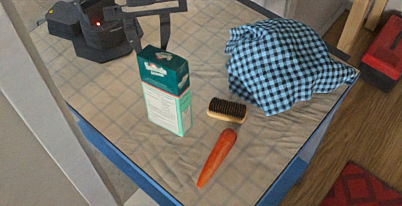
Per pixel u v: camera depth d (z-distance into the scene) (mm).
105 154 1464
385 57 1809
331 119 1180
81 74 1024
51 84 665
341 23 2199
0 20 499
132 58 1054
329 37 2133
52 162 792
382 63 1793
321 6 1836
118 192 1621
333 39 2124
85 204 1008
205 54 1059
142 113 950
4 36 518
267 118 939
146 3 580
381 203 1569
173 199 832
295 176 1406
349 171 1656
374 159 1695
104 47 1053
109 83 1005
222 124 930
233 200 820
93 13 993
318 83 941
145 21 1137
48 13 1089
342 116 1830
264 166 865
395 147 1728
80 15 1039
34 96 631
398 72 1762
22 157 705
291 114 945
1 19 499
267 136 910
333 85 961
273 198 1358
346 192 1601
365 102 1876
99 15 1012
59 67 1039
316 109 952
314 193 1609
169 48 1073
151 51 676
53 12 1091
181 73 655
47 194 838
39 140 704
